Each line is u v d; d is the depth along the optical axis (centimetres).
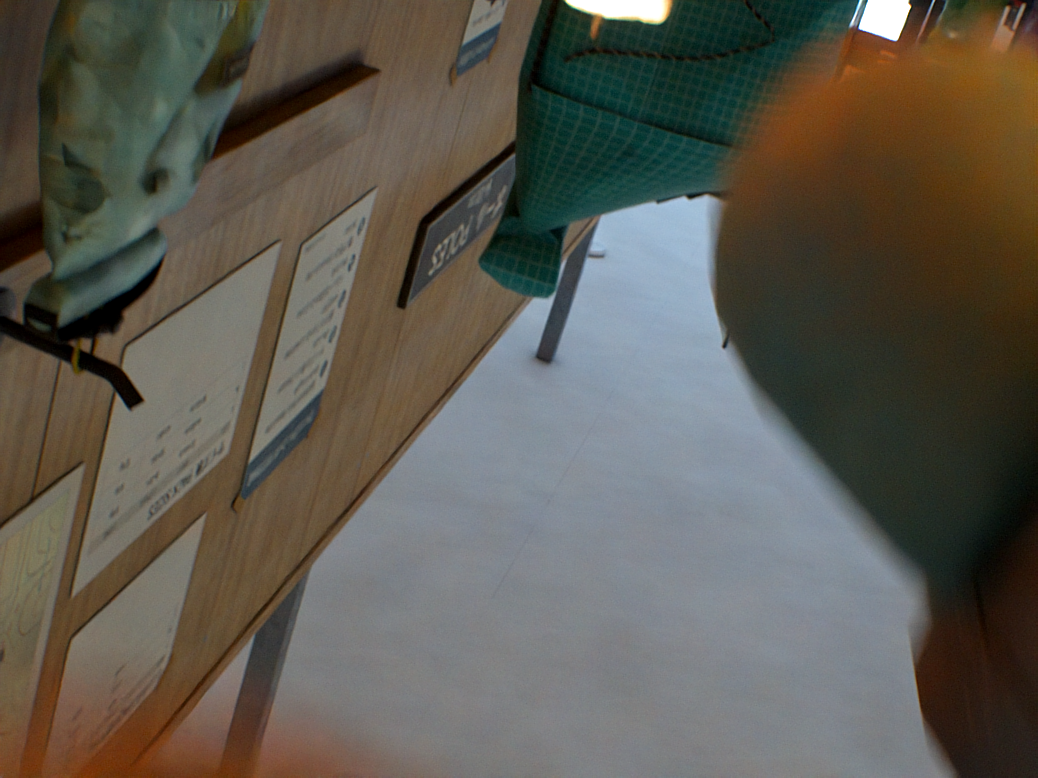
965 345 6.8
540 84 113.9
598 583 326.4
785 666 319.1
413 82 177.0
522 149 116.1
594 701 290.2
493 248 117.4
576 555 333.7
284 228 151.9
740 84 112.4
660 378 426.9
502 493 347.7
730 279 7.7
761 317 7.5
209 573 169.7
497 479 352.6
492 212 241.4
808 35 112.9
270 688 234.5
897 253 7.0
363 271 185.8
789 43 112.1
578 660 300.2
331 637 284.5
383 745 262.7
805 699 310.7
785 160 7.5
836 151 7.3
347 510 223.3
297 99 140.6
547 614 310.9
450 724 272.5
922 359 6.9
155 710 168.9
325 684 272.3
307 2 135.8
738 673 311.9
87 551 132.2
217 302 140.7
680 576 338.3
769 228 7.5
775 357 7.5
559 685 291.5
